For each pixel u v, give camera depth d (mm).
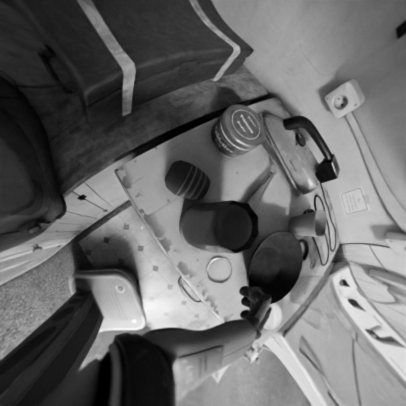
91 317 543
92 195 520
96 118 294
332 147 450
